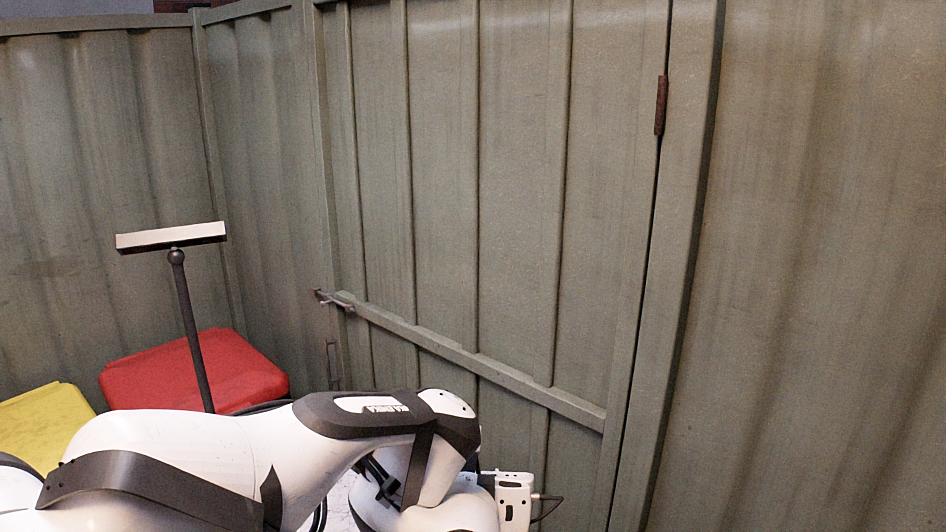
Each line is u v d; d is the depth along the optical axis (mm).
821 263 655
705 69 647
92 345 1633
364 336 1396
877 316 602
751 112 648
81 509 278
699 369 793
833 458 679
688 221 718
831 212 631
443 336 1191
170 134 1680
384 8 1045
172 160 1707
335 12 1154
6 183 1341
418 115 1061
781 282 682
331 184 1328
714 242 728
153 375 1510
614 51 750
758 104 639
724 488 811
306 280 1571
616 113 775
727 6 635
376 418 468
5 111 1309
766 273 689
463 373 1156
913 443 617
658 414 831
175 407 1374
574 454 1014
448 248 1104
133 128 1585
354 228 1295
